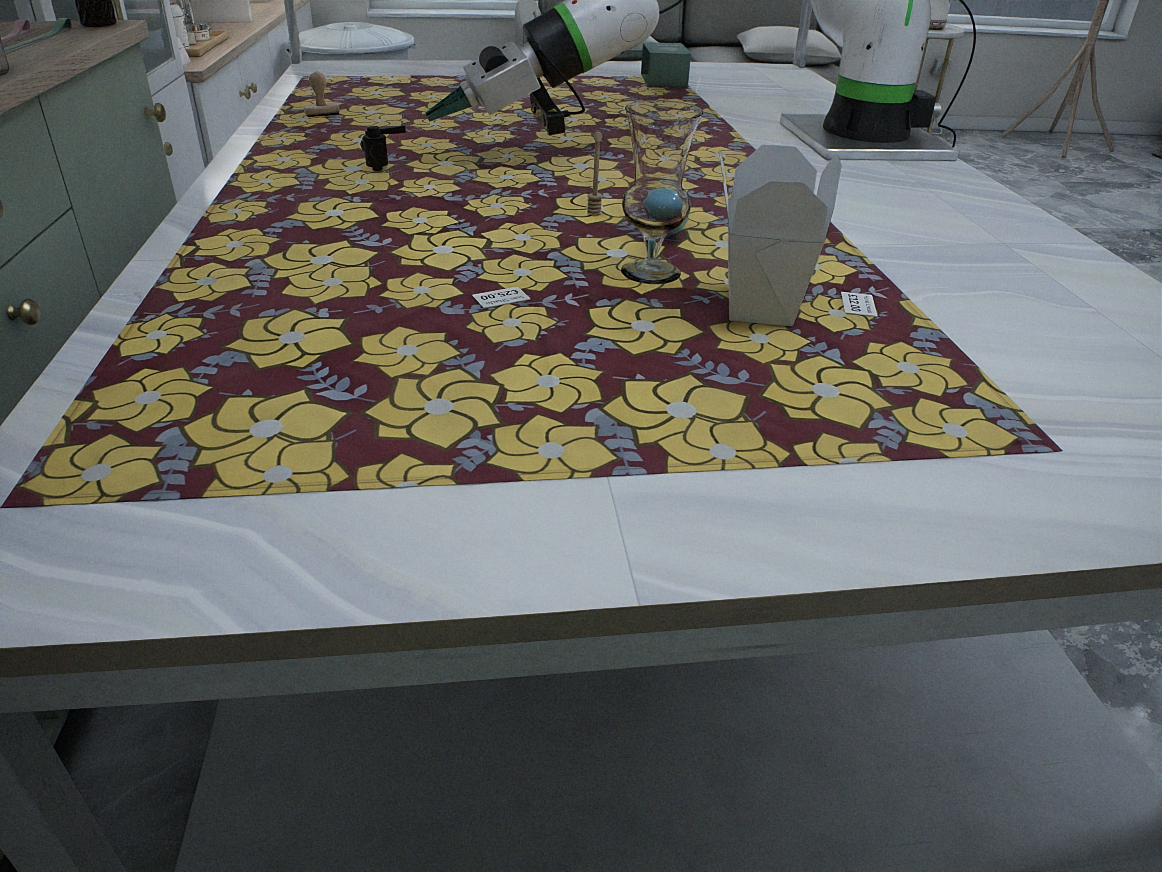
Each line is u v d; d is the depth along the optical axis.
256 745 0.986
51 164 1.161
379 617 0.527
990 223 1.170
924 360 0.826
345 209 1.125
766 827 0.922
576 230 1.085
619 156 1.367
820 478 0.662
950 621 0.611
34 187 1.116
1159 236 3.236
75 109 1.231
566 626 0.545
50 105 1.159
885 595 0.569
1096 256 1.083
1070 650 1.454
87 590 0.536
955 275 1.010
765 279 0.842
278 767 0.963
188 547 0.573
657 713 1.045
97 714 1.281
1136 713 1.343
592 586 0.556
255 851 0.879
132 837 1.121
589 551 0.584
